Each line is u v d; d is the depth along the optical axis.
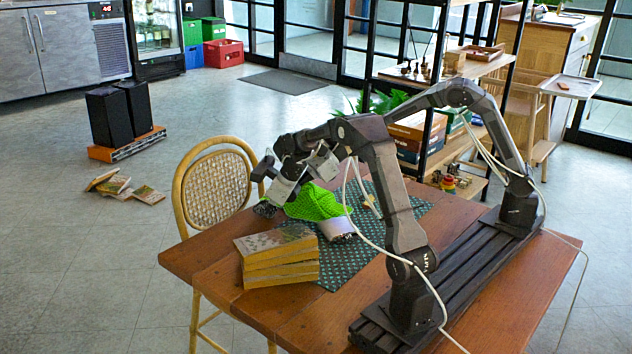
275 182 1.263
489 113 1.185
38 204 2.821
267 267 1.083
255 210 1.366
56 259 2.364
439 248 1.257
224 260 1.178
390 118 1.275
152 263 2.364
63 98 4.554
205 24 5.881
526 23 3.093
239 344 1.921
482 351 0.947
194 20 5.649
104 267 2.323
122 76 4.775
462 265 1.140
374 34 2.047
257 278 1.085
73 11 4.203
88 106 3.273
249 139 3.822
